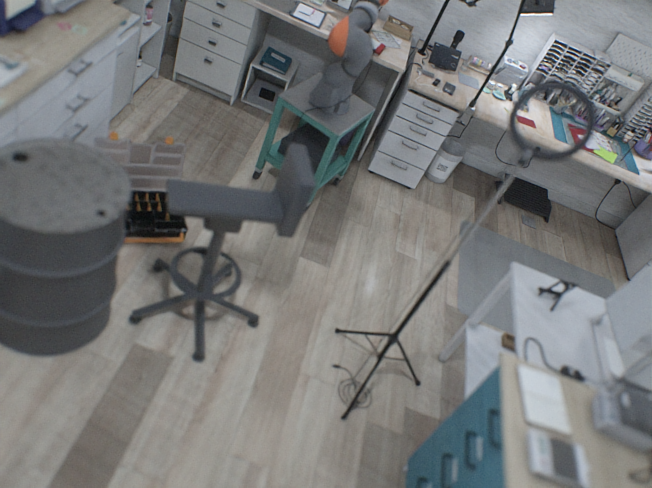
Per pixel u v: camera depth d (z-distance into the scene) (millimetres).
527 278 2598
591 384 2267
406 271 3510
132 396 2380
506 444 1745
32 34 2293
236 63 3837
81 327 2348
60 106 2472
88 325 2377
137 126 3556
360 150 4215
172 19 4043
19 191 1975
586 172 4549
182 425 2369
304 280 3157
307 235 3417
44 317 2204
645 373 2213
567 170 4566
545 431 1818
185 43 3814
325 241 3437
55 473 2092
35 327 2239
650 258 4138
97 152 2210
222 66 3869
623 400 1861
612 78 3943
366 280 3330
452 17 3990
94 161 2196
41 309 2169
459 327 3336
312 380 2732
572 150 1871
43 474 2076
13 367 2297
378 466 2551
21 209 1927
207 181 3435
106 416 2290
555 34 3880
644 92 4023
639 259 4253
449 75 3857
